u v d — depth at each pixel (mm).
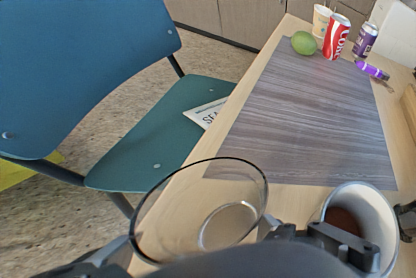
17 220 502
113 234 560
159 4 411
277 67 373
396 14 743
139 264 135
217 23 1221
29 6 238
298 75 388
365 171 294
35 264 471
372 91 495
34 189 549
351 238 88
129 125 768
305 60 443
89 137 685
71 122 287
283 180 224
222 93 584
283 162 240
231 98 272
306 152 267
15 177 506
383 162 327
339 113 364
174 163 403
